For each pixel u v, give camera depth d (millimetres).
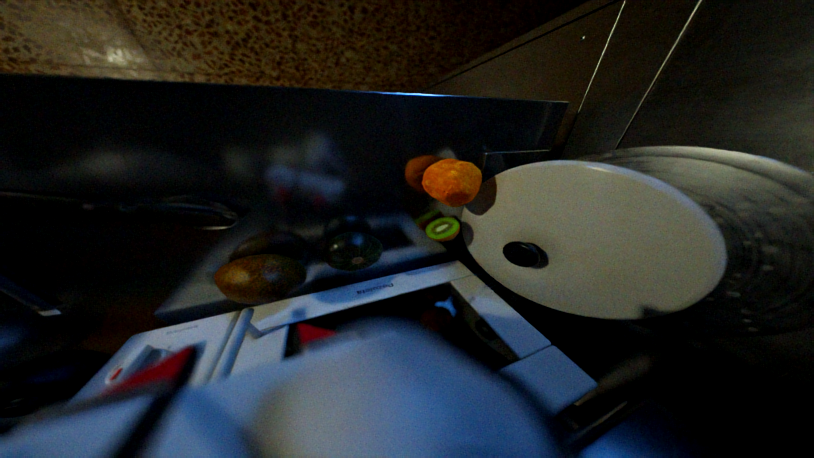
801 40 161
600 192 179
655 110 240
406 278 334
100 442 52
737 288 173
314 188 231
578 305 239
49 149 149
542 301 280
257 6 598
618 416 154
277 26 633
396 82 827
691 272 158
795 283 151
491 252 303
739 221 162
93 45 542
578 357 432
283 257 237
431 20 752
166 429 56
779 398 217
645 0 225
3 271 180
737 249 166
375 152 231
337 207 254
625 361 348
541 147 313
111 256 201
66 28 515
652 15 223
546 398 180
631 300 195
